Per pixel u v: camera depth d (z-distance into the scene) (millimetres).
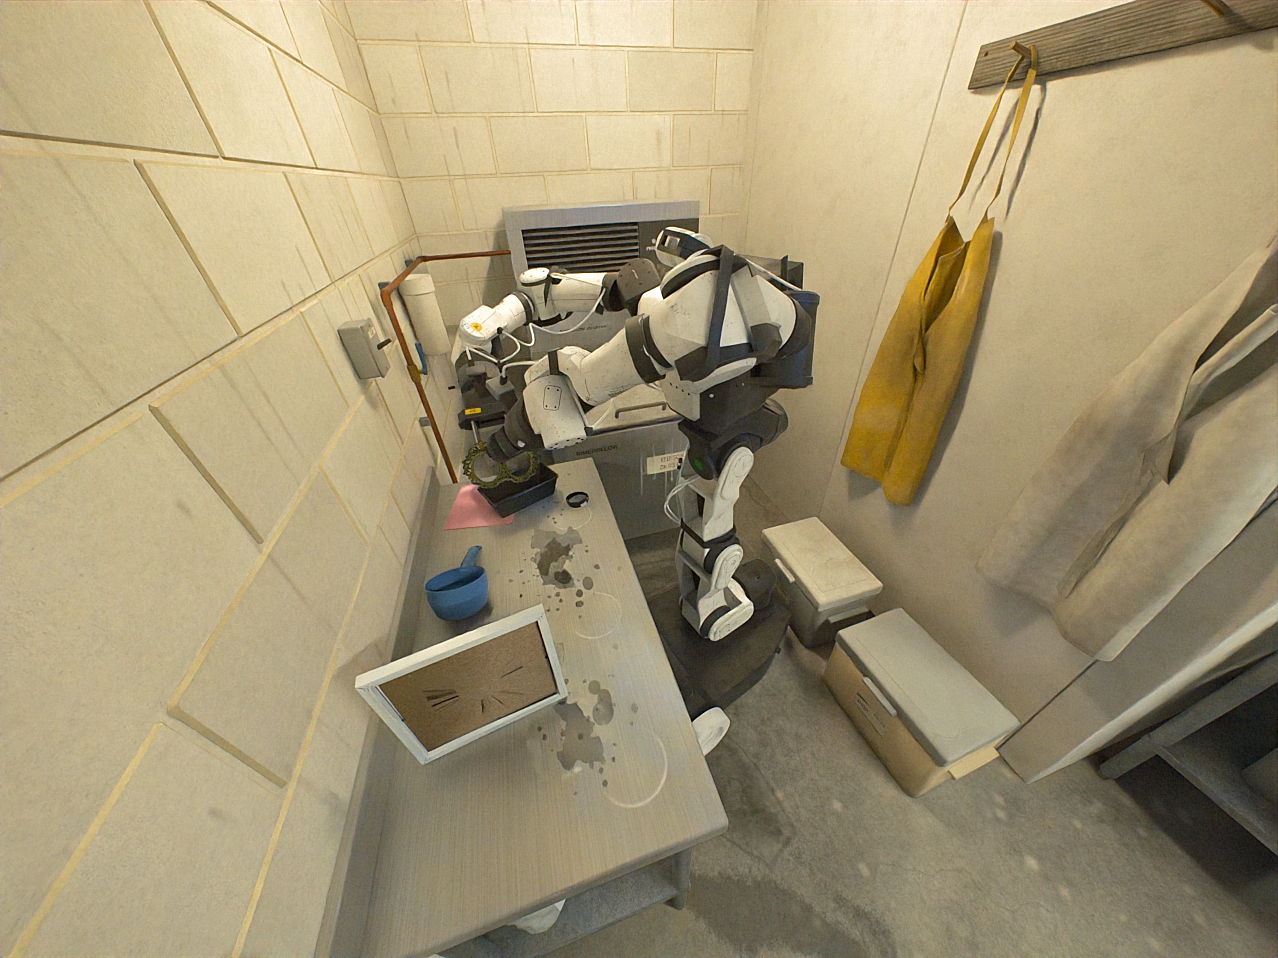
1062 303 963
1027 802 1245
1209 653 853
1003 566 1142
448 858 588
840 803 1260
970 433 1230
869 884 1115
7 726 264
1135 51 772
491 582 997
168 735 359
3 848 251
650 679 788
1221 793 1040
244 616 466
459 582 957
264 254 648
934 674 1270
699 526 1234
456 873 575
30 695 277
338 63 1228
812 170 1624
